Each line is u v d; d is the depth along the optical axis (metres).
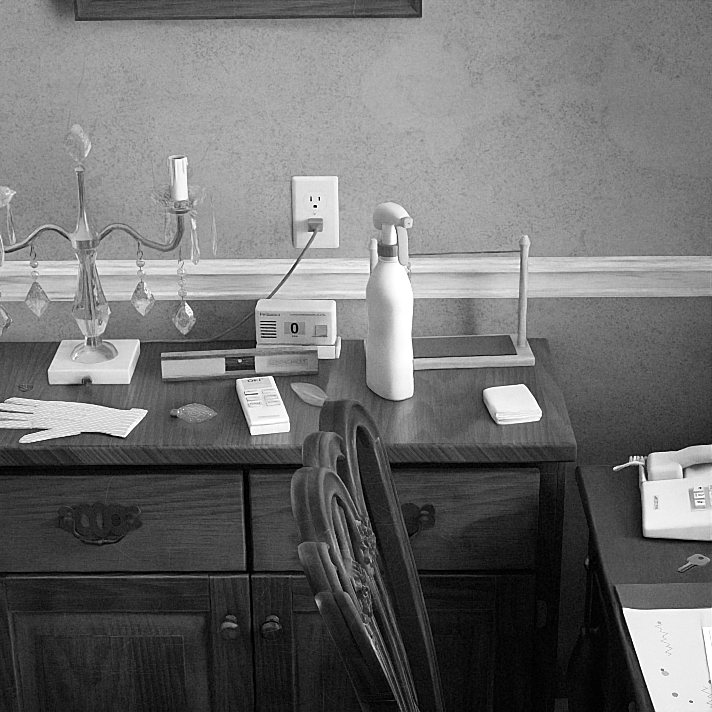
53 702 2.316
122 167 2.385
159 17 2.267
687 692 1.649
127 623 2.267
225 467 2.184
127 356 2.348
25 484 2.173
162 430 2.167
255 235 2.425
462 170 2.382
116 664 2.289
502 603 2.241
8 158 2.381
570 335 2.485
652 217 2.408
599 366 2.505
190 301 2.468
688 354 2.496
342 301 2.466
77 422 2.179
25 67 2.326
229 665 2.285
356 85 2.333
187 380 2.324
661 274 2.431
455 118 2.351
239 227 2.420
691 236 2.420
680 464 2.056
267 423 2.147
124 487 2.174
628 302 2.463
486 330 2.483
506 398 2.213
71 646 2.278
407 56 2.315
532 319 2.475
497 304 2.466
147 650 2.279
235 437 2.144
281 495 2.176
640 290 2.445
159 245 2.286
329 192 2.392
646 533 1.945
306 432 2.156
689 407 2.532
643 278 2.436
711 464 2.076
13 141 2.370
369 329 2.255
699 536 1.936
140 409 2.215
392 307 2.191
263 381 2.264
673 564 1.898
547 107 2.343
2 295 2.457
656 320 2.474
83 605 2.248
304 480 1.577
